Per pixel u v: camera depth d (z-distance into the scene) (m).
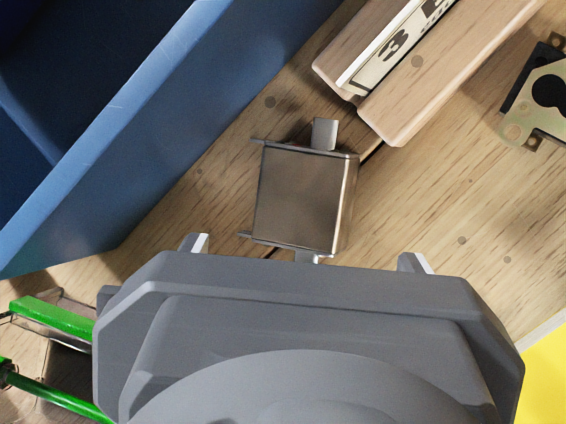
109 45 0.389
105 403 0.199
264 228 0.350
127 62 0.387
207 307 0.182
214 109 0.342
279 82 0.373
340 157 0.336
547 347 0.317
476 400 0.151
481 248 0.350
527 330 0.347
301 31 0.346
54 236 0.319
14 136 0.398
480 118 0.344
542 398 0.319
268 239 0.350
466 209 0.350
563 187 0.336
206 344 0.164
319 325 0.177
